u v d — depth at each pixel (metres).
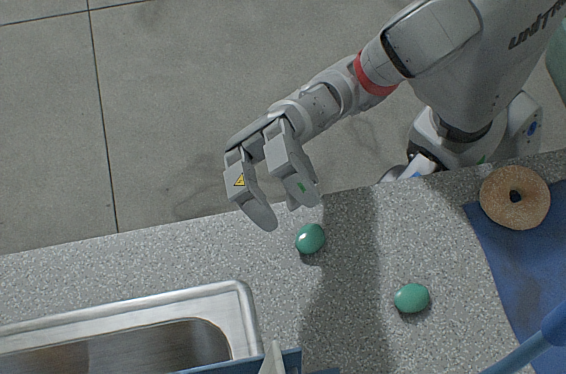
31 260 1.094
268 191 2.164
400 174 1.368
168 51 2.370
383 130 2.240
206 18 2.420
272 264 1.085
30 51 2.379
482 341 1.033
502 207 1.085
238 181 0.917
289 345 1.036
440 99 1.176
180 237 1.104
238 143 0.954
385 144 2.220
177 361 1.153
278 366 0.796
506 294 1.059
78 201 2.162
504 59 1.063
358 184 2.168
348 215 1.114
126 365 1.131
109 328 1.047
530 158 1.147
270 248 1.095
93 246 1.101
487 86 1.111
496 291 1.062
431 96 1.188
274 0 2.445
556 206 1.113
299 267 1.082
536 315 1.046
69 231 2.124
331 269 1.080
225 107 2.282
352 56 1.176
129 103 2.294
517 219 1.079
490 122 1.340
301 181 0.893
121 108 2.287
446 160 1.335
